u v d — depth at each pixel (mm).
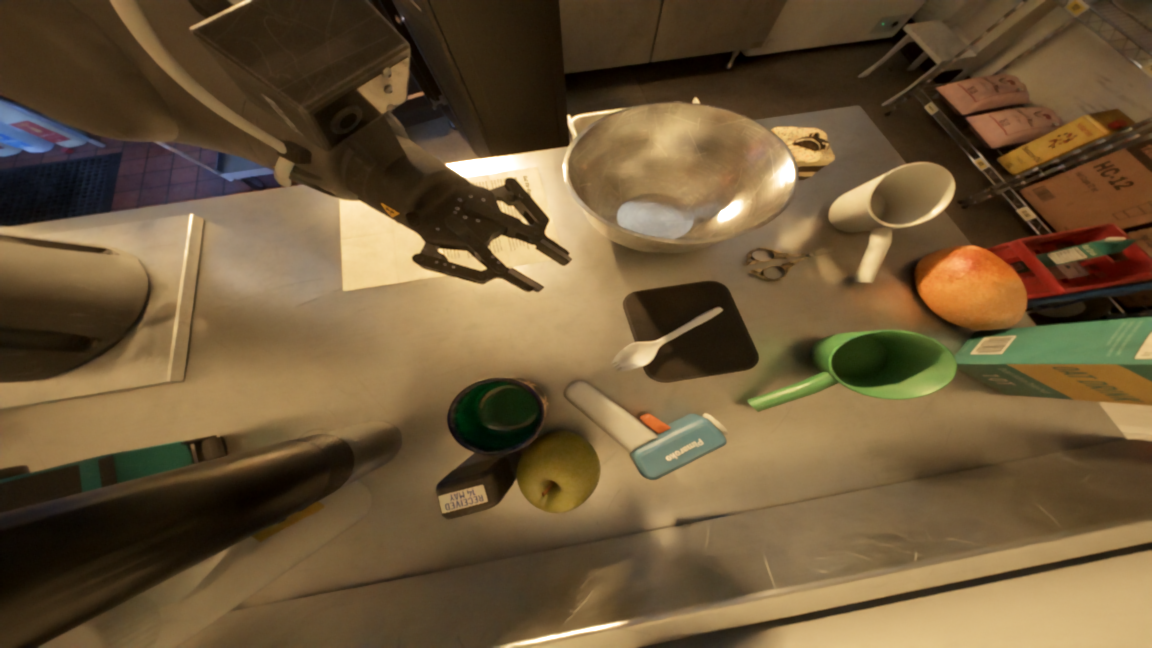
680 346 309
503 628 185
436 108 1441
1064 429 282
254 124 150
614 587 203
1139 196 979
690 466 277
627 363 300
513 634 179
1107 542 182
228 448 288
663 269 339
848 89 1623
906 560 184
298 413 297
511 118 998
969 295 284
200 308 334
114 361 303
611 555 236
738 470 276
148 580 118
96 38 118
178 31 128
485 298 332
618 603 189
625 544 247
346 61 106
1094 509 199
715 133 307
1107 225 966
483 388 270
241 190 1479
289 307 332
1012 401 290
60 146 1586
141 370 300
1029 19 1218
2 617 87
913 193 309
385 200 187
